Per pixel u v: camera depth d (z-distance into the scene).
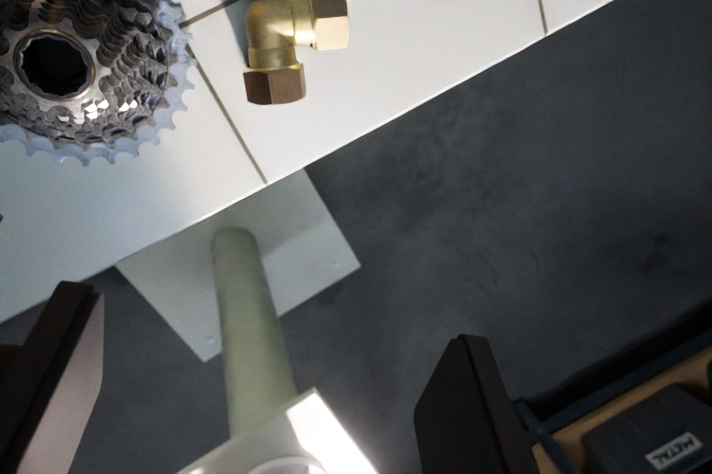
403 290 1.454
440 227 1.405
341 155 1.242
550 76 1.316
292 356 1.436
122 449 1.399
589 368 1.808
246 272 1.042
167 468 1.466
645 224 1.611
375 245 1.369
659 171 1.541
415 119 1.259
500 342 1.642
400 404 1.626
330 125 0.324
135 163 0.301
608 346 1.790
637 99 1.418
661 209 1.604
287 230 1.266
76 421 0.103
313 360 1.463
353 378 1.530
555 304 1.642
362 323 1.460
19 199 0.292
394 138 1.263
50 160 0.289
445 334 1.564
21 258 0.305
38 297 0.317
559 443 1.645
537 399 1.798
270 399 0.735
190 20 0.280
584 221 1.539
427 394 0.127
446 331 1.560
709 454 1.473
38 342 0.089
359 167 1.267
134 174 0.303
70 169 0.293
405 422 1.663
